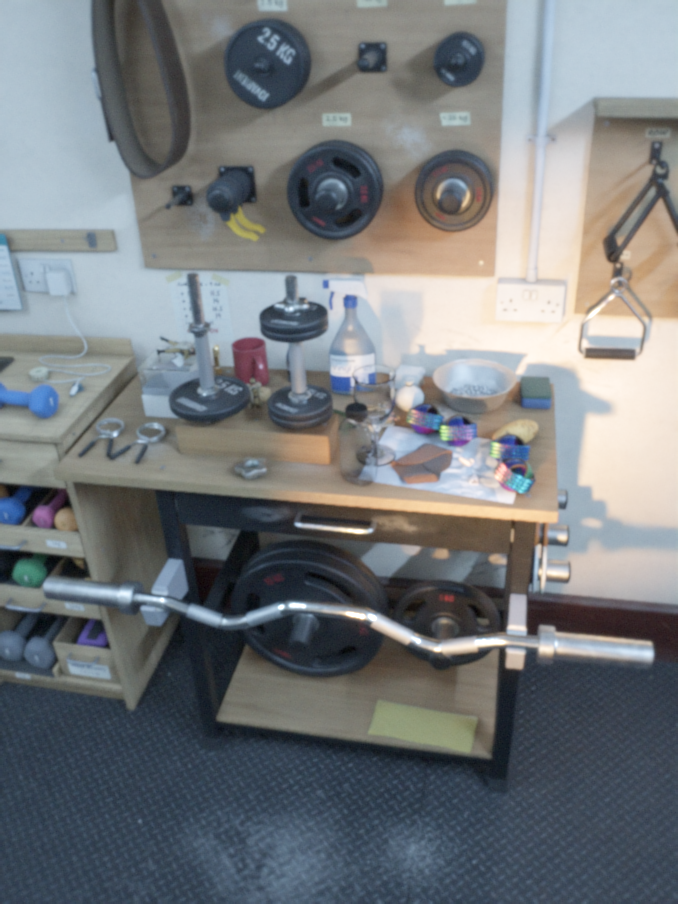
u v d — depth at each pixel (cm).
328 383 193.9
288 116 171.9
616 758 202.1
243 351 188.4
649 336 182.7
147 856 185.9
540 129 162.5
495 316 183.7
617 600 222.9
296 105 170.3
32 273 206.8
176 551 175.5
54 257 203.5
